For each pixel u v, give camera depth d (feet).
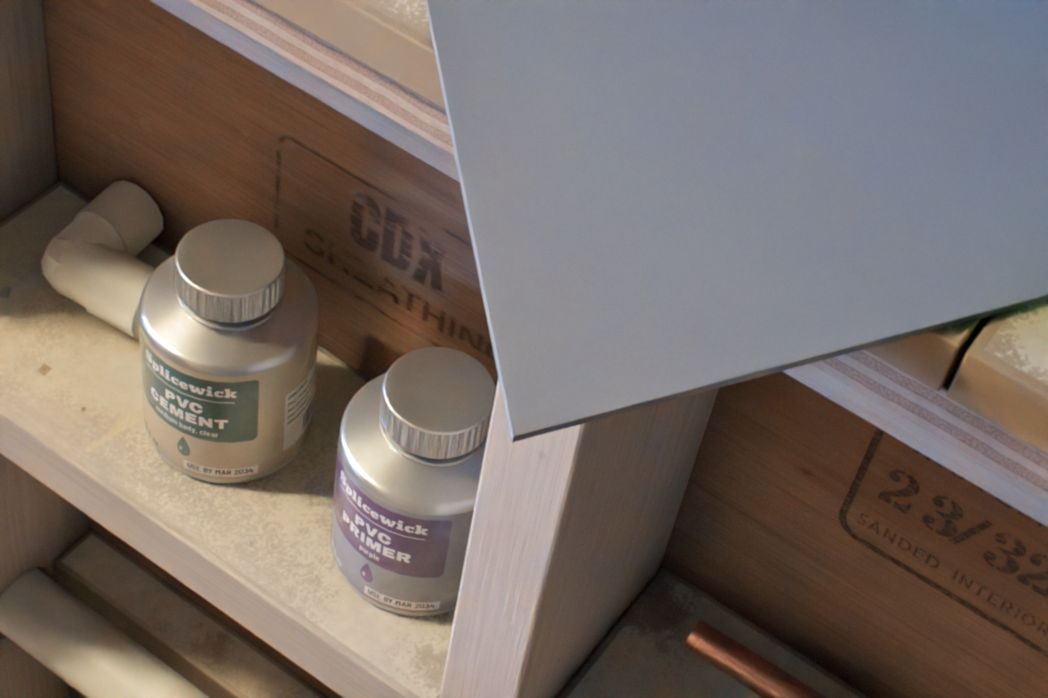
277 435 2.788
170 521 2.780
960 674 2.581
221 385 2.648
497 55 1.622
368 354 2.997
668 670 2.717
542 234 1.474
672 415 2.348
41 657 3.865
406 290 2.828
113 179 3.147
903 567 2.513
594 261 1.461
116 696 3.786
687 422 2.453
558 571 2.254
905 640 2.609
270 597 2.711
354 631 2.690
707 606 2.805
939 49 1.716
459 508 2.518
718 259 1.482
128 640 3.874
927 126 1.635
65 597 3.903
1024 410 1.460
